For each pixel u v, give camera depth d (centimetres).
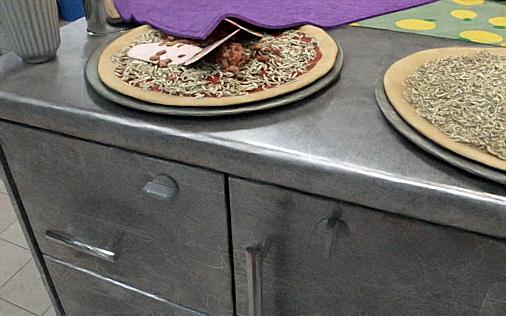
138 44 59.0
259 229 49.5
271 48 55.9
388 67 52.2
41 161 58.8
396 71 50.4
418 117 42.6
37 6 53.5
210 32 55.0
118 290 68.0
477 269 41.3
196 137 43.2
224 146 42.3
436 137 39.1
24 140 58.0
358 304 49.7
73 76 54.3
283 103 45.7
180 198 51.9
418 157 39.4
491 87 47.0
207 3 75.0
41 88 51.9
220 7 73.2
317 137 42.3
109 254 55.9
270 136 42.5
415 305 46.5
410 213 38.1
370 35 63.5
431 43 60.9
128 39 60.5
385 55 57.7
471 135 39.9
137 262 62.0
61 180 59.2
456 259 41.6
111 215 58.8
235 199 48.6
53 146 56.2
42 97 50.0
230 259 54.5
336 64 53.3
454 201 35.9
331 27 65.3
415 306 46.6
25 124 56.8
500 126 40.5
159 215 54.9
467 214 36.1
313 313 53.3
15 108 51.5
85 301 74.2
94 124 47.6
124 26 65.9
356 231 44.5
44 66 57.0
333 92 49.5
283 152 40.5
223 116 45.7
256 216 48.7
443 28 65.4
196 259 56.6
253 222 49.3
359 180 38.4
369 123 44.2
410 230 42.0
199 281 58.7
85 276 69.8
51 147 56.5
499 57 53.0
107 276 67.1
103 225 60.7
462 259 41.4
